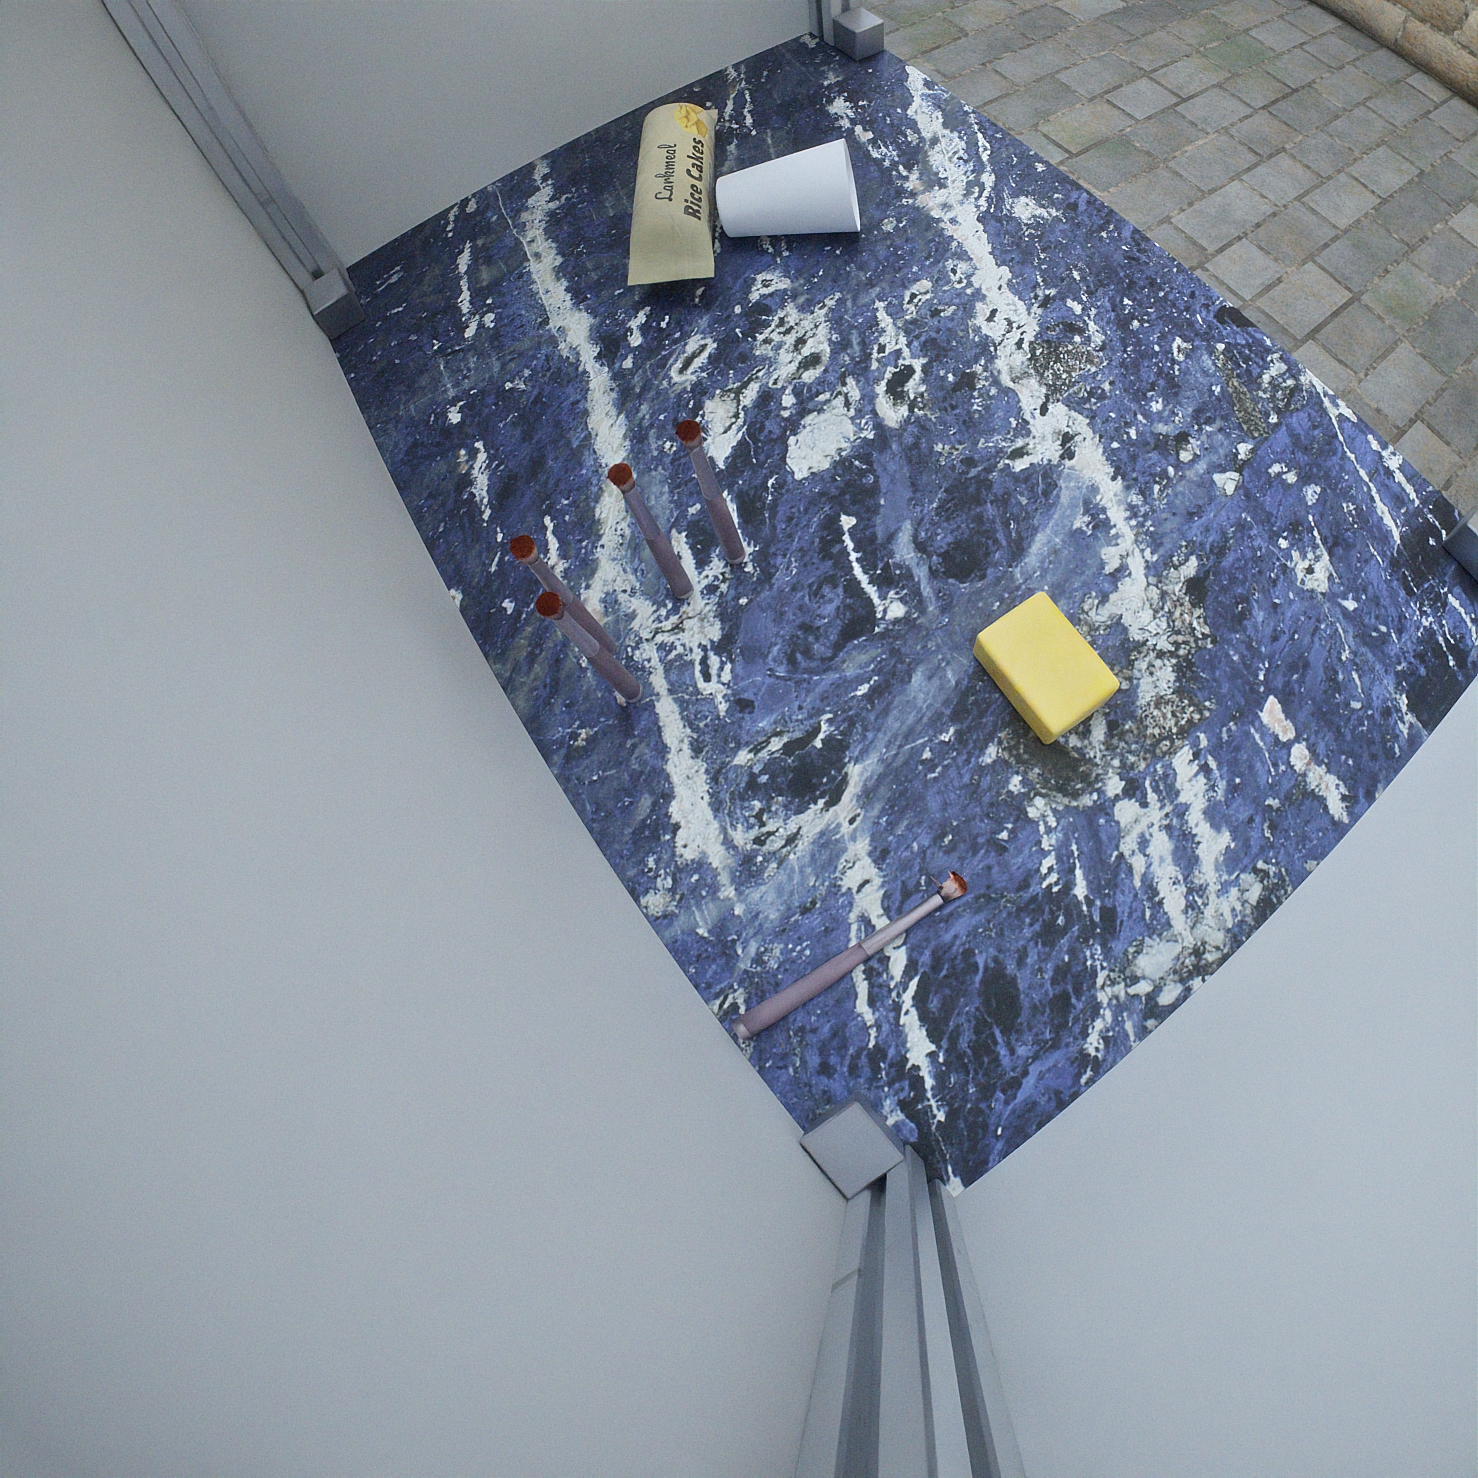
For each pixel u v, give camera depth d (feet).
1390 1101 0.640
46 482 0.478
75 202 0.750
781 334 2.108
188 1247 0.231
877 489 1.908
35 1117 0.208
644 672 1.716
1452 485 4.699
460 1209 0.422
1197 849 1.551
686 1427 0.407
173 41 1.389
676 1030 1.148
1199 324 2.132
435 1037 0.559
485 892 0.874
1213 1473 0.356
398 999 0.550
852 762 1.637
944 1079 1.368
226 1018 0.362
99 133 0.932
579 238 2.278
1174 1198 0.771
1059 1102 1.345
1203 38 6.770
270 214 1.884
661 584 1.805
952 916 1.504
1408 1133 0.574
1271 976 1.196
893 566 1.824
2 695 0.334
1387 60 6.800
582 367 2.068
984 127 2.485
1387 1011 0.803
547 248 2.264
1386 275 5.478
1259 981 1.218
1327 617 1.766
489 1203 0.454
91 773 0.378
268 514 0.944
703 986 1.441
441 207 2.346
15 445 0.455
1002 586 1.804
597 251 2.253
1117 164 5.901
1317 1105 0.738
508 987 0.750
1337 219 5.711
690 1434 0.403
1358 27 7.025
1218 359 2.080
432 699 1.174
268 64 1.680
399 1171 0.401
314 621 0.898
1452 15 6.167
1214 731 1.657
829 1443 0.462
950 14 6.835
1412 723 1.652
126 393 0.692
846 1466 0.428
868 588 1.802
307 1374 0.229
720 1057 1.242
